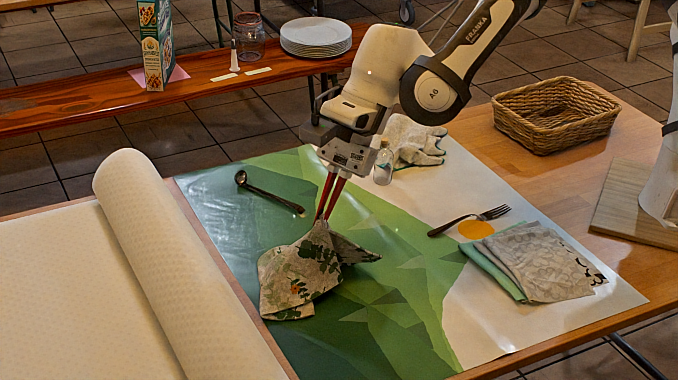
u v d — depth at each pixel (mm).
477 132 1965
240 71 2846
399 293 1483
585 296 1487
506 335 1400
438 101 1268
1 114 2565
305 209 1688
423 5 4633
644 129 1994
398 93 1380
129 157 1648
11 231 1610
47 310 1428
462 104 1287
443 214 1686
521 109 2017
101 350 1353
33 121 2533
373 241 1607
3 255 1549
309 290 1437
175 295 1344
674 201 1628
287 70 2860
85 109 2602
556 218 1684
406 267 1542
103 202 1620
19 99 2647
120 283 1490
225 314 1280
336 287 1493
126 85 2742
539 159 1871
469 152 1888
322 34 2995
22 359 1333
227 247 1582
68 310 1429
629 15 4575
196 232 1620
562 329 1416
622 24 4466
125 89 2719
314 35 2986
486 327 1411
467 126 1988
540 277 1503
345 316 1431
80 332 1386
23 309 1429
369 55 1352
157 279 1394
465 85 1275
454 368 1336
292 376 1315
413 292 1486
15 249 1564
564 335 1405
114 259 1546
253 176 1785
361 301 1463
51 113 2577
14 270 1514
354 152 1393
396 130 1892
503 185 1778
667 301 1482
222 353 1223
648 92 3811
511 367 1354
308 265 1431
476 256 1547
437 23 4424
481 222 1666
